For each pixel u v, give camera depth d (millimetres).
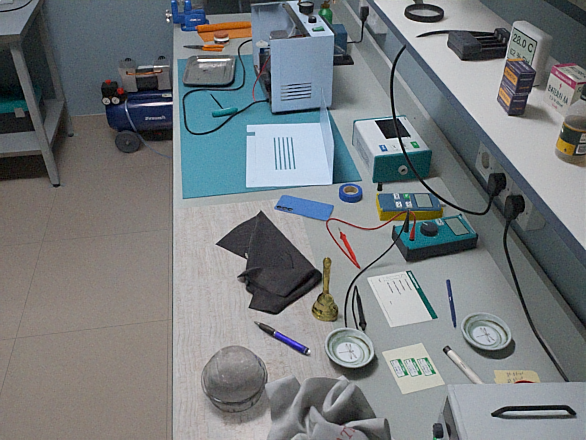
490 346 1127
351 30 2393
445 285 1274
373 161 1550
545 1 1086
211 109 1914
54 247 2751
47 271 2621
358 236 1406
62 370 2192
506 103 902
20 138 3079
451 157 1516
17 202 3034
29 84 2780
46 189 3128
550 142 835
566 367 1087
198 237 1397
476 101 937
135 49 3392
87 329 2352
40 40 3274
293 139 1759
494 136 849
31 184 3165
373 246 1377
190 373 1084
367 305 1226
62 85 3449
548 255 1160
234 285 1268
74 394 2108
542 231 1173
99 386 2136
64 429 1997
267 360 1108
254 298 1228
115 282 2566
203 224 1436
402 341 1149
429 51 1101
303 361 1106
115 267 2642
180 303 1225
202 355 1117
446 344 1144
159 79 3271
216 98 1977
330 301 1175
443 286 1271
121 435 1980
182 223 1439
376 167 1547
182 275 1293
